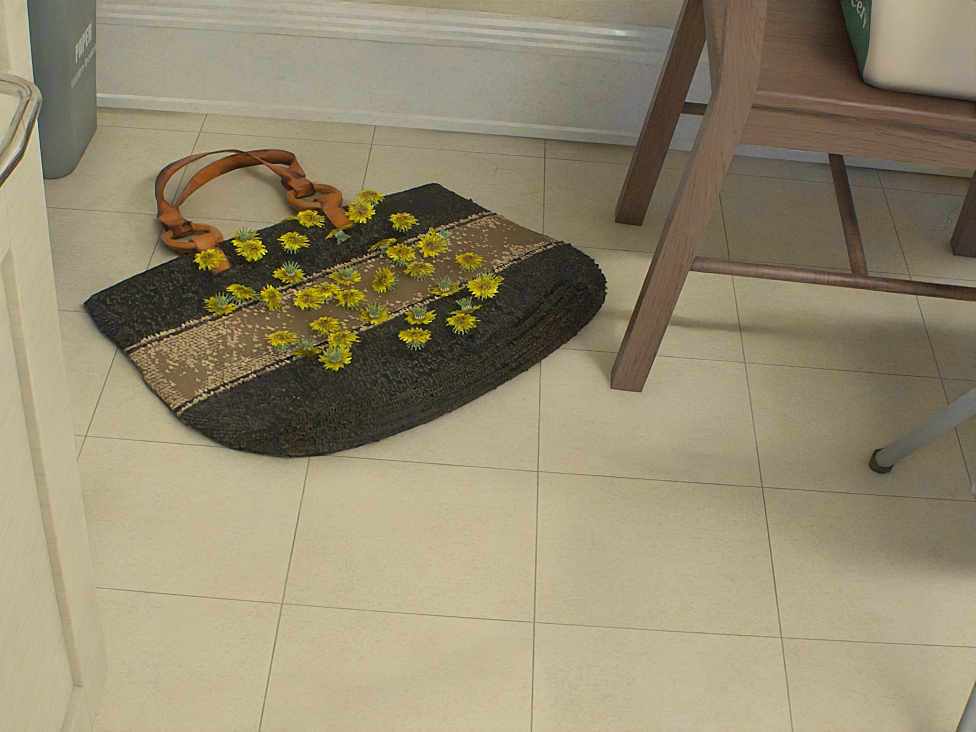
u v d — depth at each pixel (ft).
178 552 5.035
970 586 5.182
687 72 6.206
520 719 4.603
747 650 4.888
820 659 4.877
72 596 3.663
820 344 6.205
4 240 2.780
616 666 4.798
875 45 4.839
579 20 6.924
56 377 3.299
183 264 6.158
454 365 5.725
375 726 4.539
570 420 5.716
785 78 4.974
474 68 7.072
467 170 7.036
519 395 5.806
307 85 7.167
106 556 4.992
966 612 5.083
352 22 6.922
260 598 4.906
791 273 5.452
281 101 7.236
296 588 4.954
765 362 6.083
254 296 6.054
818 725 4.660
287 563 5.037
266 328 5.902
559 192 6.949
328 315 5.985
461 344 5.847
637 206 6.710
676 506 5.395
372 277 6.206
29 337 3.036
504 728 4.571
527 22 6.921
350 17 6.914
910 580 5.187
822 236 6.841
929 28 4.812
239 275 6.142
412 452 5.511
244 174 6.871
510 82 7.120
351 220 6.477
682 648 4.876
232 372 5.692
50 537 3.450
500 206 6.819
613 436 5.663
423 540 5.171
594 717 4.630
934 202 7.162
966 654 4.932
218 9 6.900
